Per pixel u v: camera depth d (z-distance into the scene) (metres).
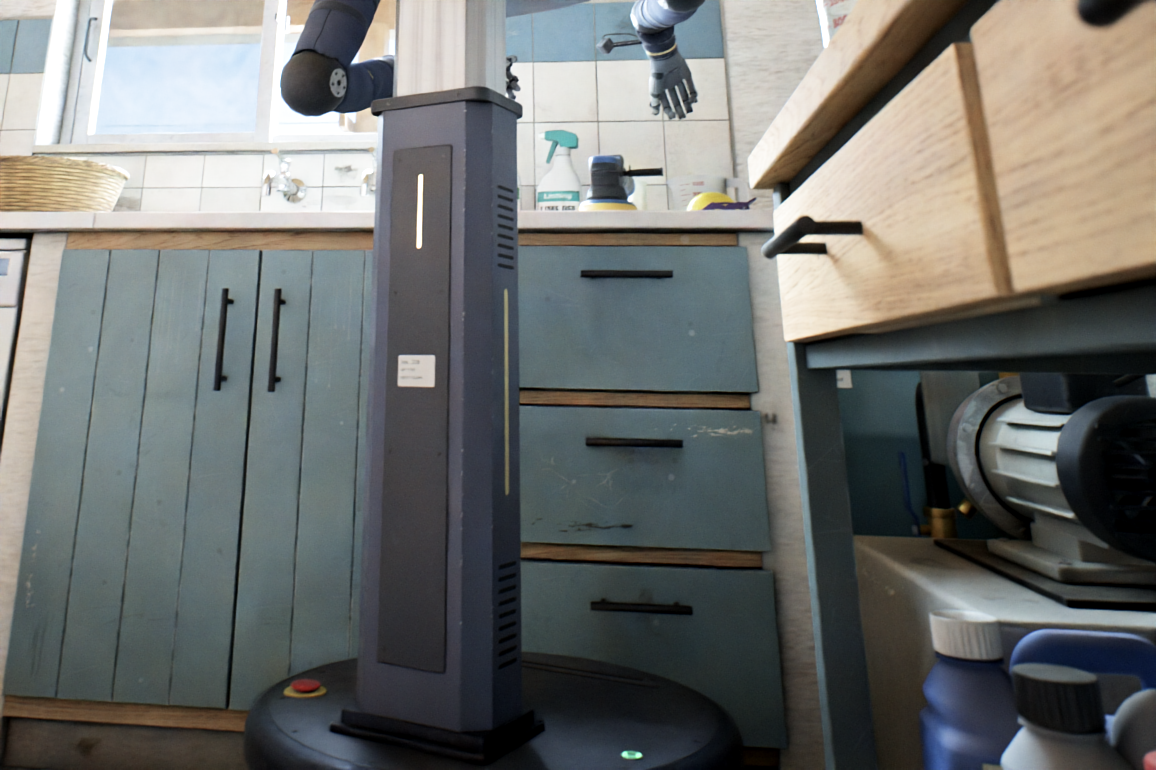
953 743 0.743
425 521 1.084
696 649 1.581
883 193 0.631
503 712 1.033
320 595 1.675
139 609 1.704
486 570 1.057
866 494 1.784
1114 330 0.395
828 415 0.940
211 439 1.780
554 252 1.808
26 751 1.693
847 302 0.726
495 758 0.988
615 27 2.544
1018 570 1.187
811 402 0.946
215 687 1.651
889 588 1.289
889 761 1.313
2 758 1.694
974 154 0.487
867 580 1.392
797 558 1.622
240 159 2.559
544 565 1.647
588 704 1.165
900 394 1.807
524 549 1.677
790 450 1.674
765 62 2.472
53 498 1.782
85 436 1.810
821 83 0.731
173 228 1.897
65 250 1.929
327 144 2.528
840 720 0.862
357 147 2.516
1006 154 0.446
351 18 1.508
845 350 0.811
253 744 1.059
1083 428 1.084
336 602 1.669
